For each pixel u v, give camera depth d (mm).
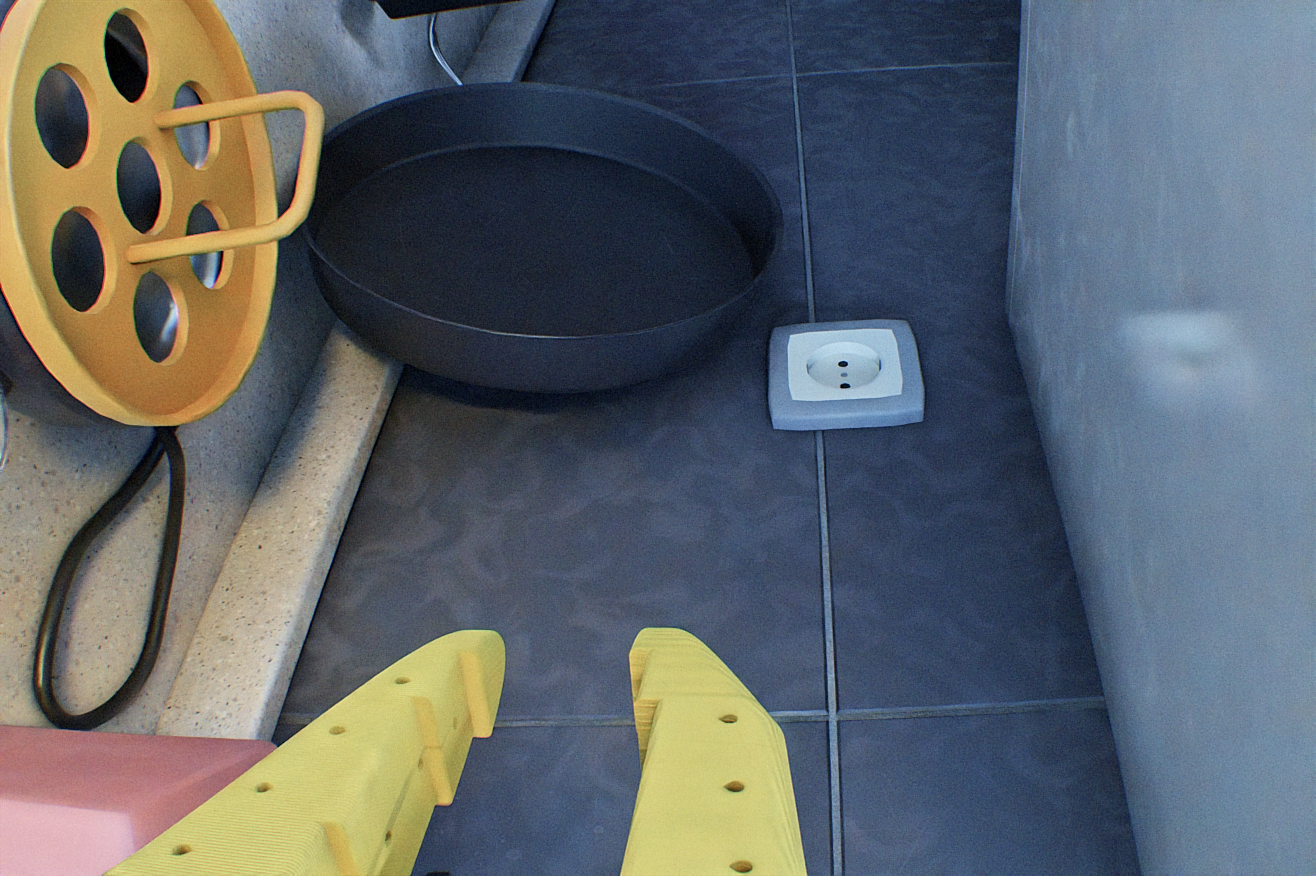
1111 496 393
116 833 222
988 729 408
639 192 702
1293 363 226
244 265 413
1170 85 290
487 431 577
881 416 535
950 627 446
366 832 89
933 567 470
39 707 360
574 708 441
